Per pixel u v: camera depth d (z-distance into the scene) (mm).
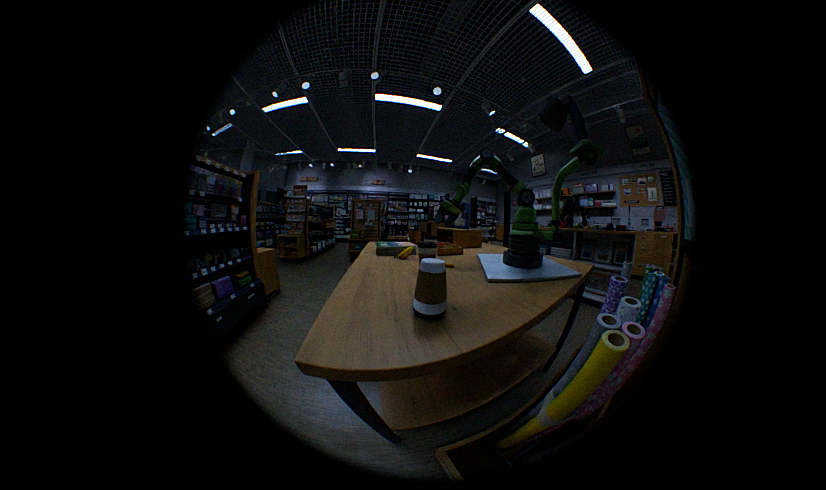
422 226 4215
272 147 2528
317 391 235
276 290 896
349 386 104
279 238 1857
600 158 1870
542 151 3572
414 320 221
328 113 2240
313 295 1192
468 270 517
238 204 482
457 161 5829
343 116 2567
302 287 1267
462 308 266
